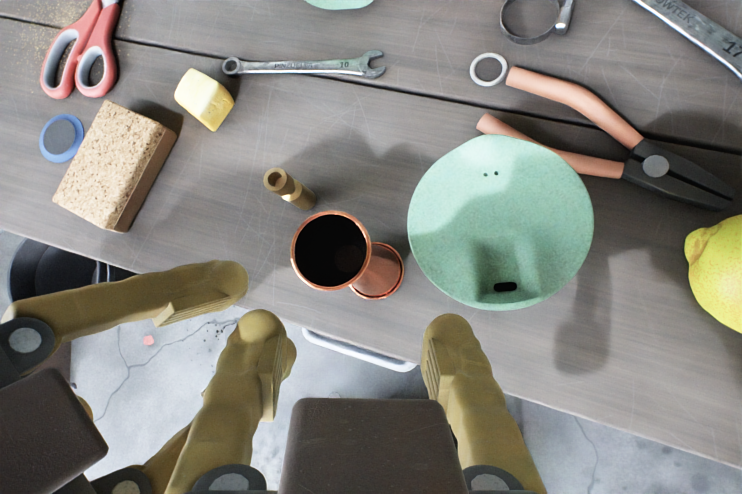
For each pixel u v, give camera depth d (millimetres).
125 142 411
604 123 347
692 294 331
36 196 460
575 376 340
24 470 130
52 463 135
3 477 127
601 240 348
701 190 328
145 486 176
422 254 274
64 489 151
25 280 1252
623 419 330
